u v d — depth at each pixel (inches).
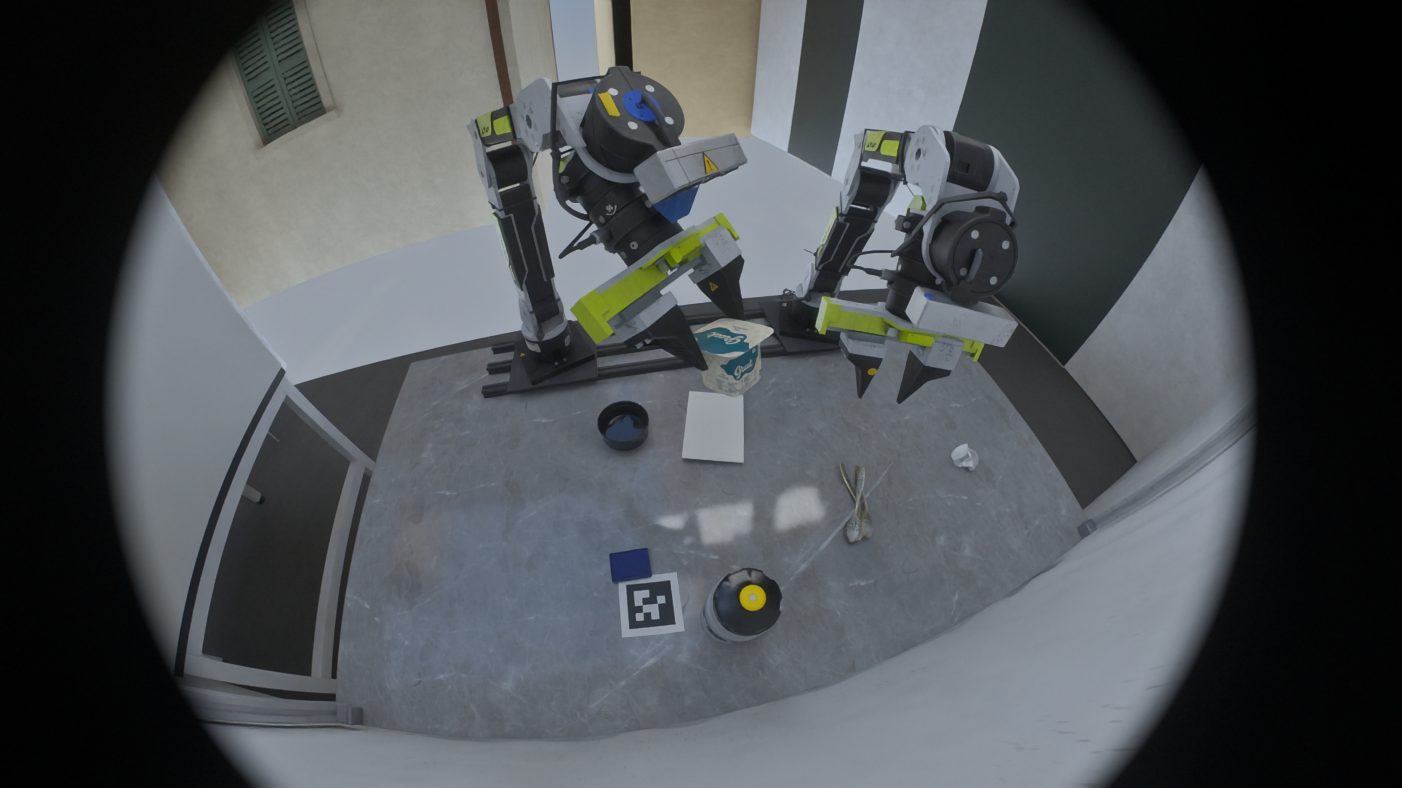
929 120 93.84
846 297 87.11
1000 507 20.75
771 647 16.48
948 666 9.77
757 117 217.47
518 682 14.97
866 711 9.01
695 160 7.48
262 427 27.16
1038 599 11.78
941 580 18.02
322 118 66.35
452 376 28.91
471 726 13.12
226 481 20.78
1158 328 43.26
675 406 26.82
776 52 166.31
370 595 16.86
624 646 16.57
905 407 26.81
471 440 24.68
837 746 6.82
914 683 9.86
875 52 101.42
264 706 7.31
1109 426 59.75
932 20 70.40
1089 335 63.16
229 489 21.17
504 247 19.31
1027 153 64.91
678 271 11.26
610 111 6.74
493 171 15.23
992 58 59.73
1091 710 2.75
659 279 10.55
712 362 11.74
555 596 18.13
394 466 22.98
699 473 23.28
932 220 8.54
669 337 10.24
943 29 68.88
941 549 19.29
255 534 42.51
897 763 4.77
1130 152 36.66
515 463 23.56
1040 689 4.59
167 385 14.64
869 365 13.09
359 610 16.13
